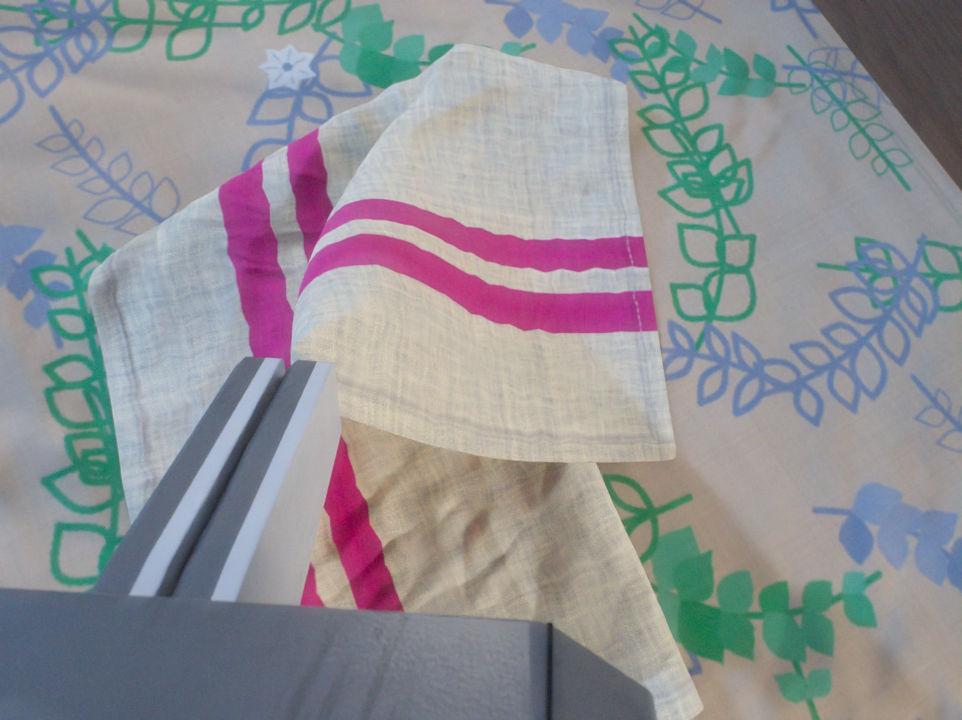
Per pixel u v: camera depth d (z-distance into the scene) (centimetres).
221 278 22.7
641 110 27.1
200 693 5.9
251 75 25.9
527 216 24.8
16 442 21.1
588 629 20.4
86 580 20.2
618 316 24.2
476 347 20.0
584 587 20.7
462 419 18.1
